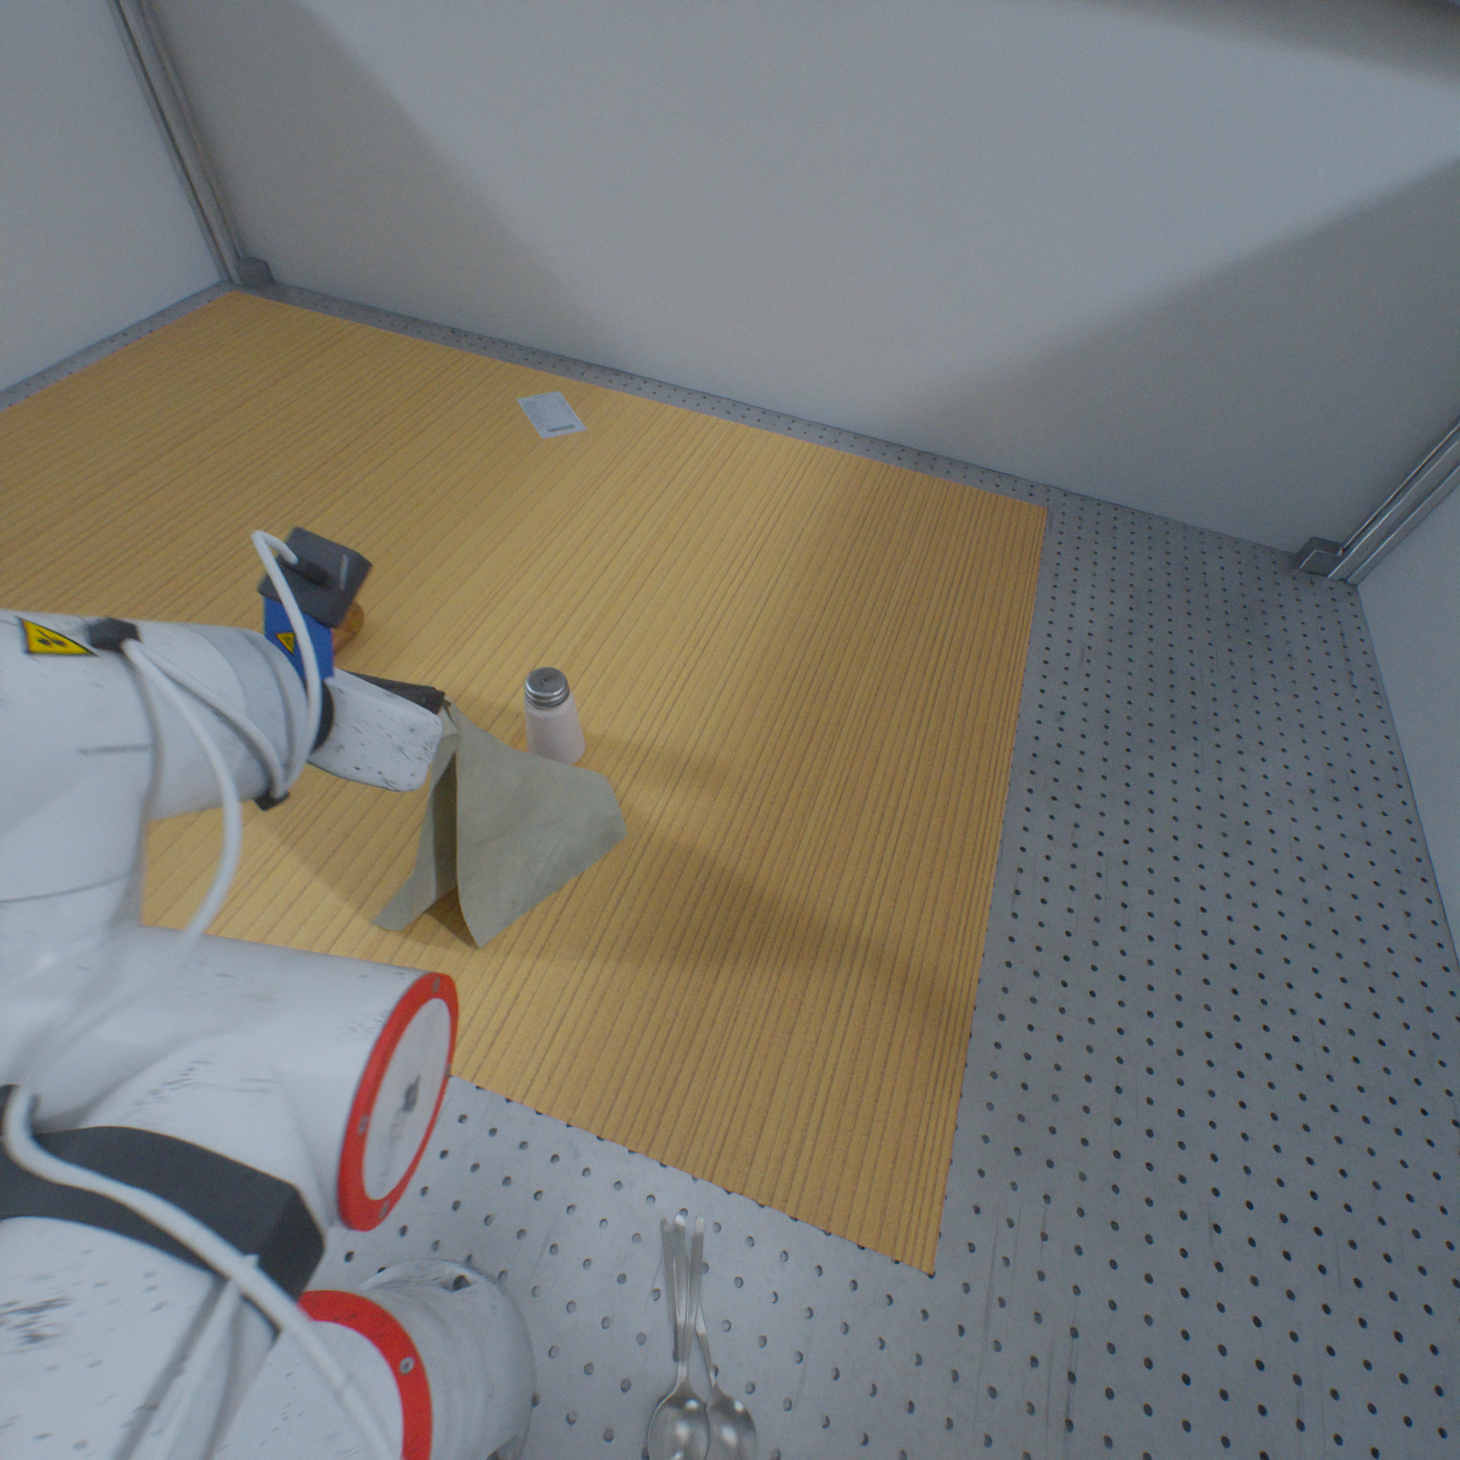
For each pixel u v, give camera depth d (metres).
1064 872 0.731
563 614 0.883
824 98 0.875
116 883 0.248
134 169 1.128
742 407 1.197
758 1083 0.591
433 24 0.950
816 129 0.900
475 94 0.995
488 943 0.640
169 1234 0.179
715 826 0.728
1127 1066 0.623
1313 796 0.815
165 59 1.082
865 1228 0.537
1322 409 0.941
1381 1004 0.675
